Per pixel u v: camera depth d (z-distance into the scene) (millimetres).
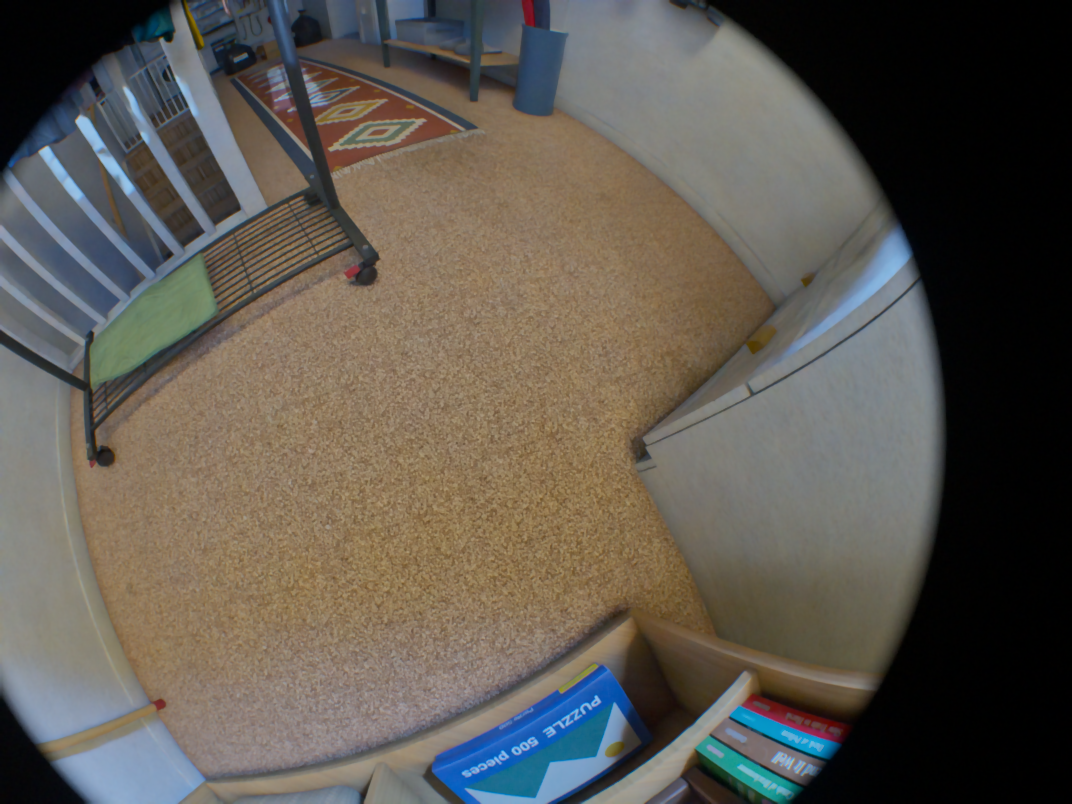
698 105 510
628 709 398
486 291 742
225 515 624
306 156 925
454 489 633
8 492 343
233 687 525
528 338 710
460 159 890
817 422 210
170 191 1717
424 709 524
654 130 759
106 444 669
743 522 382
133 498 632
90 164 817
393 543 610
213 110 442
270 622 569
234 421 675
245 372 704
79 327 839
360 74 1210
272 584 589
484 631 565
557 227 800
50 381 625
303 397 685
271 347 718
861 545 152
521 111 1004
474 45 729
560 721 402
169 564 594
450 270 759
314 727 508
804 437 235
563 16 539
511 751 390
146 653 529
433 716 519
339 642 561
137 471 649
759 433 306
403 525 618
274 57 1732
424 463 646
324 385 690
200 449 661
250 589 586
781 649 311
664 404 668
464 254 772
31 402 513
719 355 701
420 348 707
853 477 166
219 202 1988
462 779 375
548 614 569
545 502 623
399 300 739
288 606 579
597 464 639
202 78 332
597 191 853
